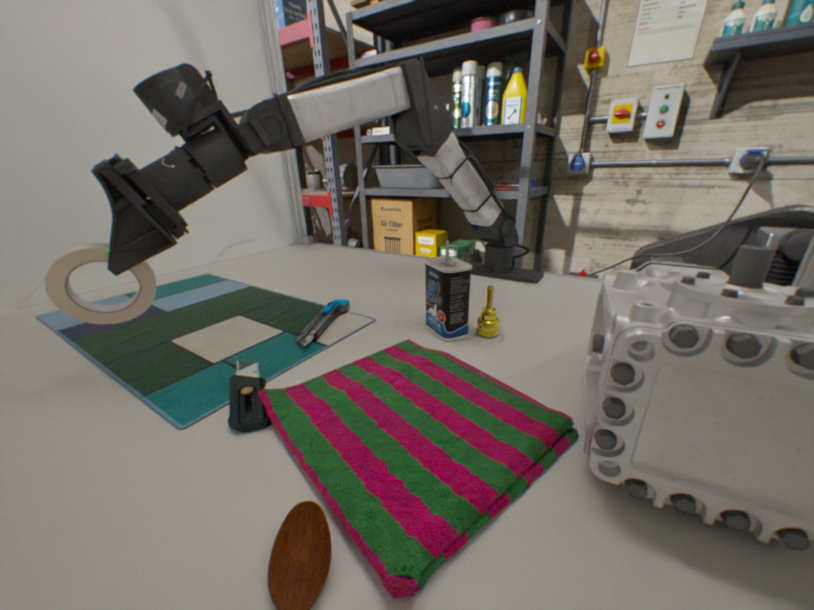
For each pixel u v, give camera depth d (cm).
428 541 21.2
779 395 18.6
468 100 141.4
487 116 146.7
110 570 21.7
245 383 37.9
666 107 129.9
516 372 41.5
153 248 41.6
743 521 21.3
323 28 153.7
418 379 37.9
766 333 18.6
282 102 42.8
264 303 64.3
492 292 48.4
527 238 182.4
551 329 52.2
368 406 33.7
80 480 28.1
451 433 30.1
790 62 115.6
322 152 238.7
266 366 43.6
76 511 25.5
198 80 38.9
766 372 18.4
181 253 86.7
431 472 26.3
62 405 37.3
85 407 36.9
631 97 140.6
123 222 39.0
